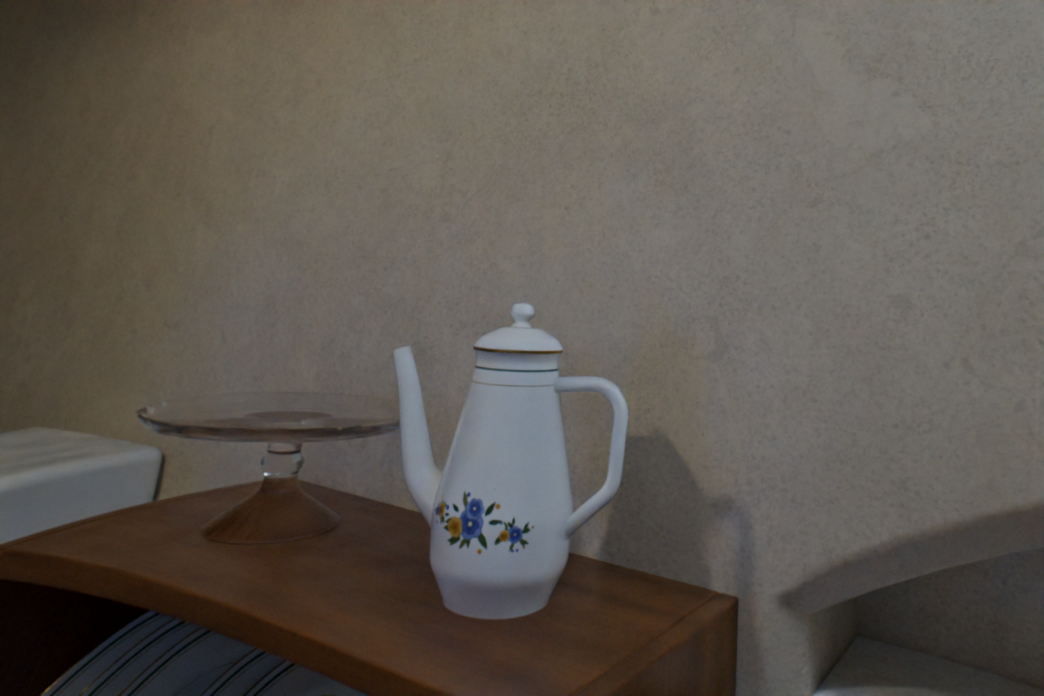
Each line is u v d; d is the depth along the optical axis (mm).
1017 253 616
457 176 952
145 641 766
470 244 919
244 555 699
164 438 1159
